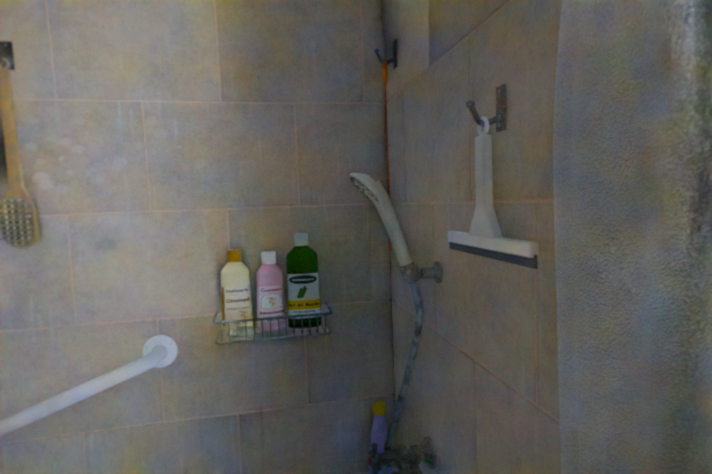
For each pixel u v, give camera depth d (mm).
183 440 1189
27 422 1053
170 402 1177
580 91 423
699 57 321
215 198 1165
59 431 1135
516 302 638
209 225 1167
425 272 900
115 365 1148
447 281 875
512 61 620
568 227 463
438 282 907
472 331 780
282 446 1238
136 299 1147
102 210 1120
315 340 1235
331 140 1209
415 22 978
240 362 1203
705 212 327
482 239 653
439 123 875
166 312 1161
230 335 1085
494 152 677
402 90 1087
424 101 947
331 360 1247
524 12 589
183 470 1194
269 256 1143
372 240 1246
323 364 1244
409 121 1046
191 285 1168
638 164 382
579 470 456
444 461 942
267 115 1175
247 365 1207
